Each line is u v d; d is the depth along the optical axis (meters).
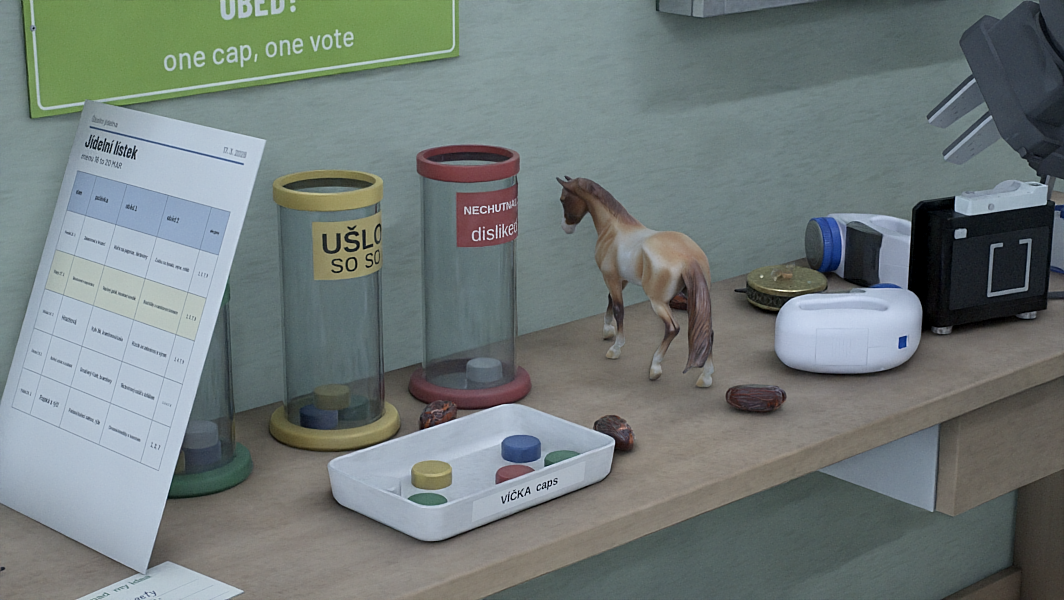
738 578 2.075
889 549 2.256
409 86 1.629
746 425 1.549
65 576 1.276
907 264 1.883
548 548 1.332
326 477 1.442
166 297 1.313
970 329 1.791
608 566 1.929
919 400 1.606
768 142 1.956
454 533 1.333
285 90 1.545
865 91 2.045
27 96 1.395
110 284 1.356
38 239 1.425
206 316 1.282
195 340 1.285
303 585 1.263
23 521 1.363
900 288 1.712
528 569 1.323
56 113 1.407
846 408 1.587
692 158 1.885
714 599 2.055
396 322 1.675
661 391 1.626
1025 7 1.450
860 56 2.026
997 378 1.667
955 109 1.516
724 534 2.043
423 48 1.624
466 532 1.345
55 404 1.372
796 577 2.145
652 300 1.630
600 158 1.800
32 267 1.427
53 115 1.407
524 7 1.697
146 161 1.356
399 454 1.437
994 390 1.668
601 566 1.922
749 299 1.850
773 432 1.534
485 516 1.348
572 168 1.778
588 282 1.824
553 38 1.728
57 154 1.421
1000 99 1.453
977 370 1.679
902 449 1.709
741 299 1.882
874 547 2.235
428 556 1.307
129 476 1.303
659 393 1.621
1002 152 2.239
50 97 1.401
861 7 2.010
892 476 1.723
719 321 1.814
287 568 1.288
